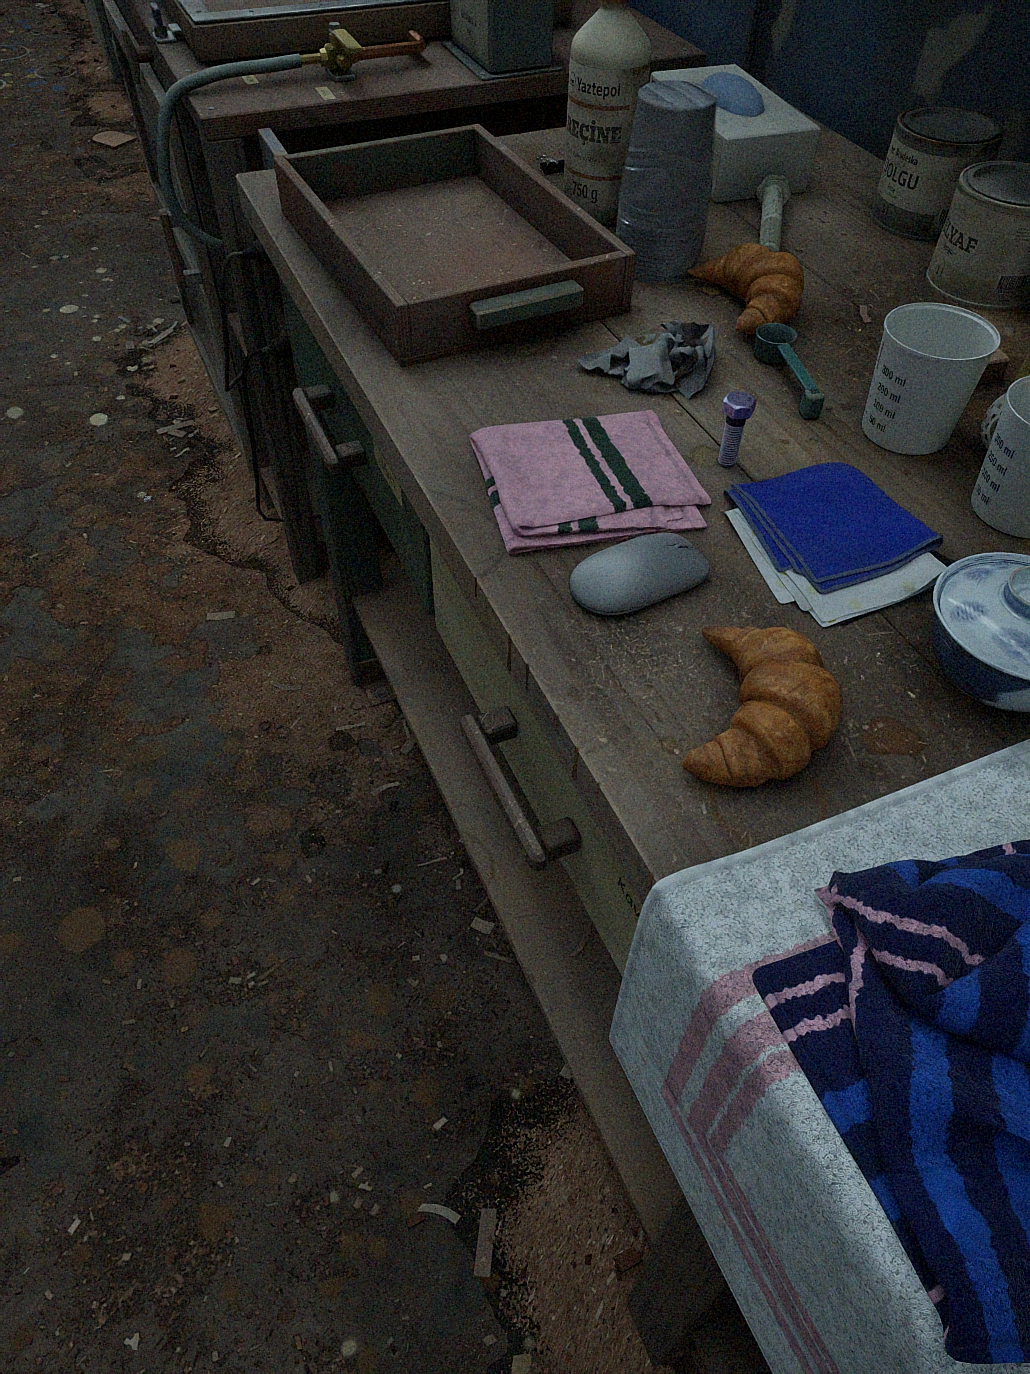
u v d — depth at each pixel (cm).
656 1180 103.6
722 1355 93.8
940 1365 40.9
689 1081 58.4
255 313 151.4
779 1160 49.1
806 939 53.2
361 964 142.1
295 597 191.5
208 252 167.9
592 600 69.1
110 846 154.2
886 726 63.8
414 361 91.3
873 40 127.1
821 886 55.4
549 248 105.8
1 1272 116.1
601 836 67.5
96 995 138.3
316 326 100.2
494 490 77.8
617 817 59.0
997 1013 46.6
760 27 145.5
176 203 143.9
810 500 77.0
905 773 61.3
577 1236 118.3
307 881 150.9
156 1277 116.0
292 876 151.4
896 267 106.5
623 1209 120.5
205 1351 111.4
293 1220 120.1
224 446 224.7
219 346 179.5
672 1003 57.0
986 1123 44.0
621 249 94.8
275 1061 132.7
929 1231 41.9
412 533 94.0
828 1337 50.0
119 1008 137.1
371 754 167.3
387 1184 123.0
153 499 211.4
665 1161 104.9
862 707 64.8
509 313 89.9
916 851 57.0
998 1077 46.7
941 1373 40.8
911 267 106.6
